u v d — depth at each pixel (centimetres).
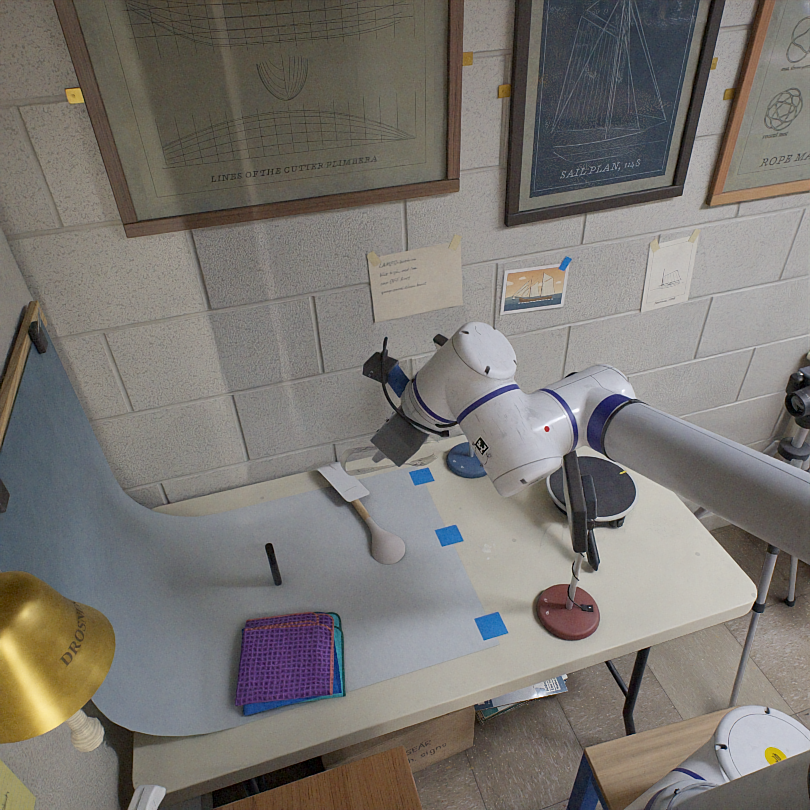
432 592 127.7
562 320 154.4
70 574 95.6
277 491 151.4
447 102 114.9
